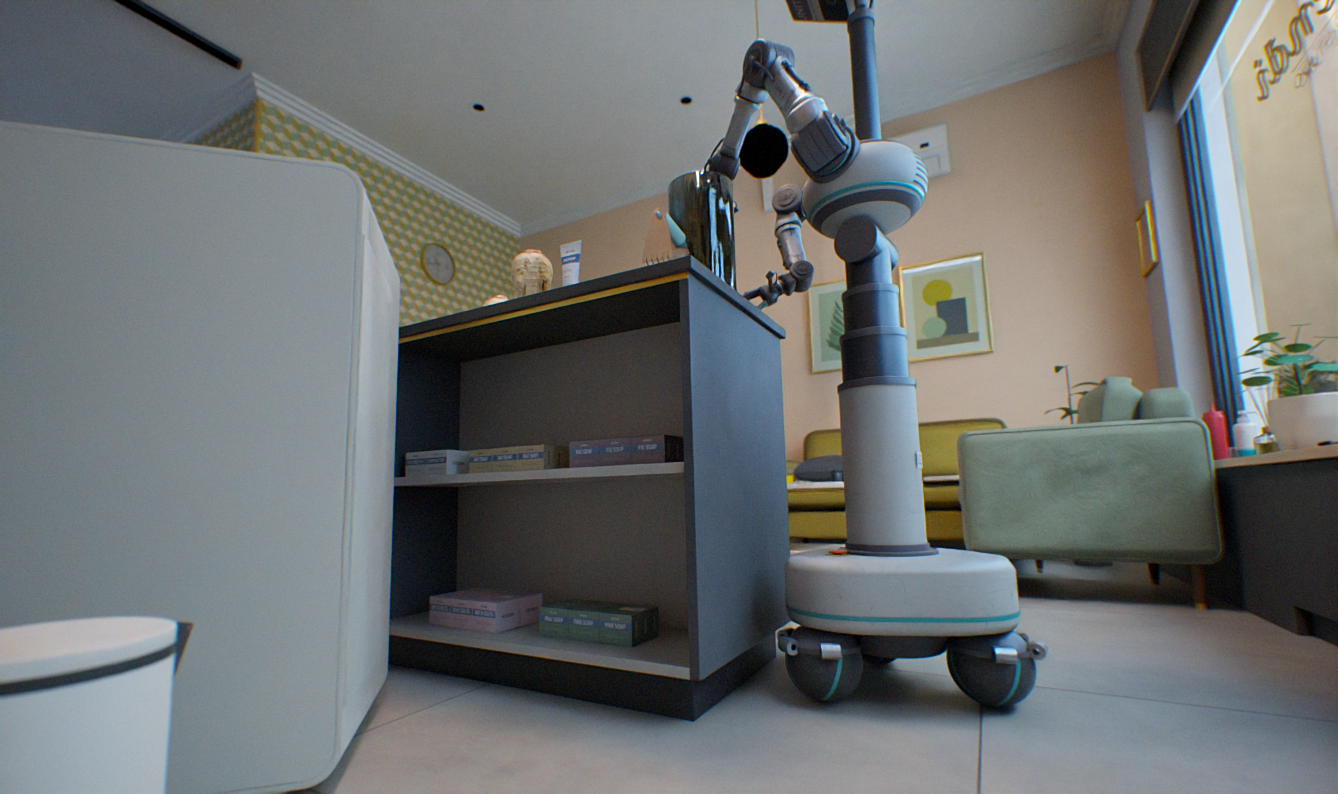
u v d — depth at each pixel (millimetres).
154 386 759
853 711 1020
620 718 1010
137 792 469
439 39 3253
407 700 1125
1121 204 3246
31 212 745
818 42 3332
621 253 4931
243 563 763
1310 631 1506
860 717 992
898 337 1163
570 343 1474
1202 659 1283
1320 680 1129
